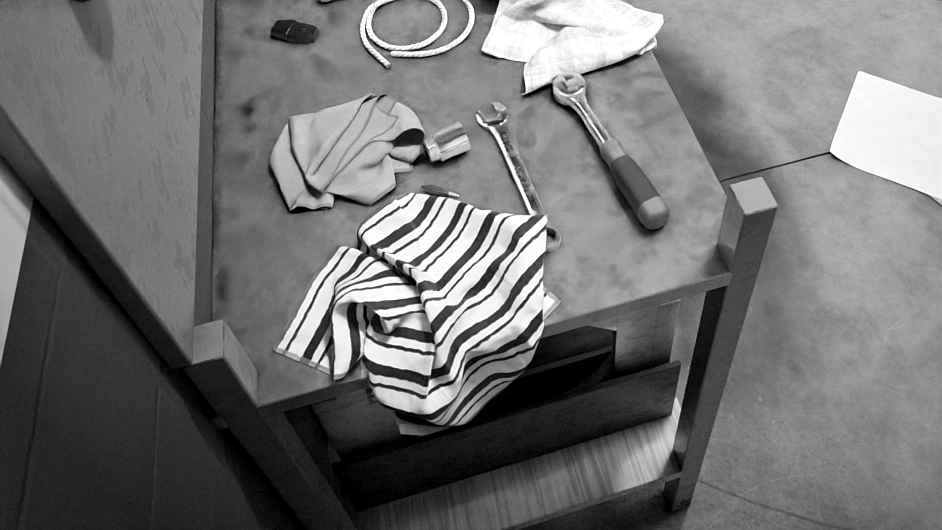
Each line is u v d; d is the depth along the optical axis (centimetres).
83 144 63.1
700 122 222.5
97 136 66.2
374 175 105.9
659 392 138.5
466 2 128.0
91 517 56.7
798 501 157.3
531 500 138.7
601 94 114.6
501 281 93.8
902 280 188.2
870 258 192.4
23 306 53.7
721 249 96.1
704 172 104.8
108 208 65.3
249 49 123.6
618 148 104.7
